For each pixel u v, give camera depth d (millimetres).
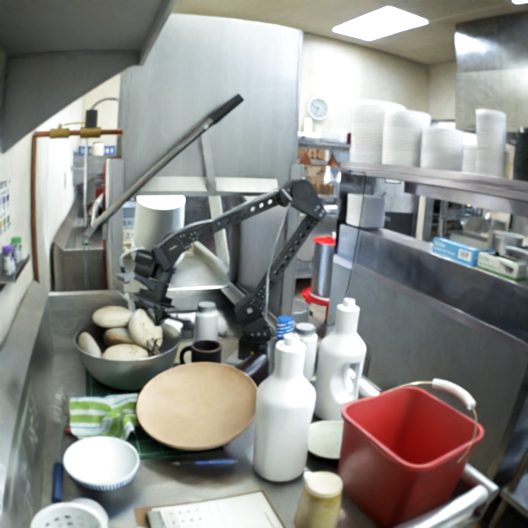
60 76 820
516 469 1499
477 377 1581
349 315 969
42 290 1208
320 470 832
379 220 2471
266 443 772
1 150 811
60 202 2343
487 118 1481
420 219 6157
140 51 855
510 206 1733
